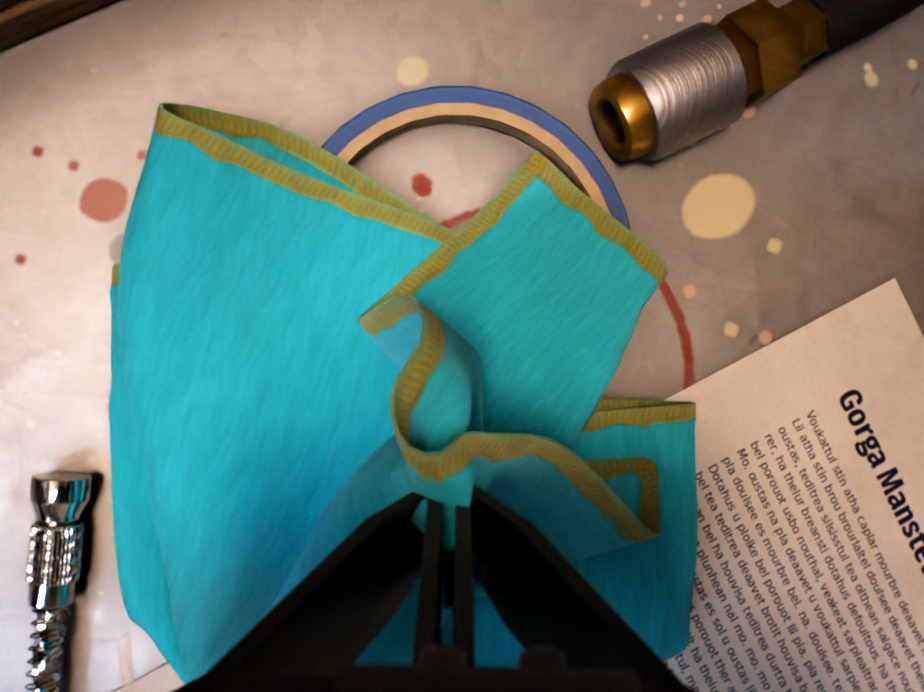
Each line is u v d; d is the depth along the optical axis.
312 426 0.172
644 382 0.199
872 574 0.204
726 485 0.200
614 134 0.193
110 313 0.186
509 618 0.119
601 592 0.182
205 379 0.169
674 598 0.183
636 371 0.199
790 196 0.205
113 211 0.185
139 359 0.169
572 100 0.199
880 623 0.204
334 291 0.180
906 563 0.205
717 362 0.202
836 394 0.204
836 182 0.206
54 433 0.184
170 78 0.188
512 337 0.187
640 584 0.183
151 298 0.168
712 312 0.202
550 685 0.057
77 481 0.174
